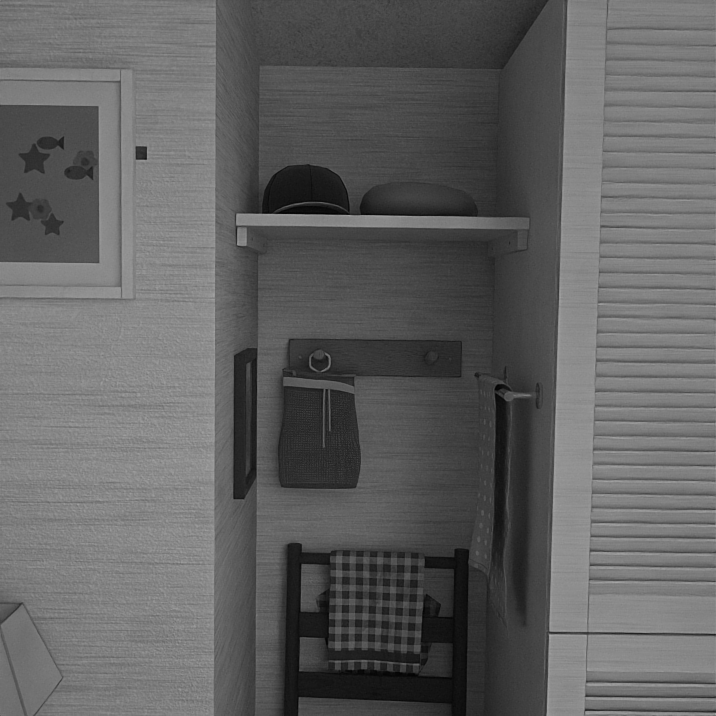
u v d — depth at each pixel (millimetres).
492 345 2027
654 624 1419
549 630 1420
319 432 1959
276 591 2065
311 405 1957
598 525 1408
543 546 1459
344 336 2025
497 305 1966
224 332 1507
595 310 1385
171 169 1386
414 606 1990
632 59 1369
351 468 2002
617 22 1360
